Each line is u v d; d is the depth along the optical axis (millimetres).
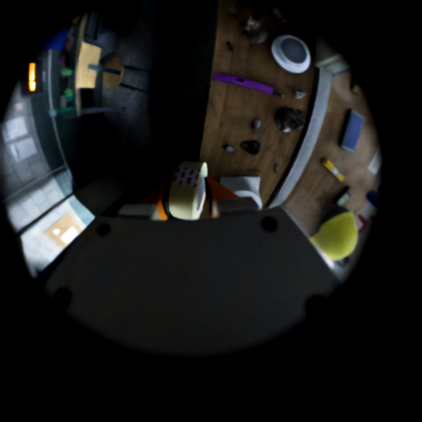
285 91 172
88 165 1505
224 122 266
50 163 847
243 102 226
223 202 54
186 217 80
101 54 731
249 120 241
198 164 87
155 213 55
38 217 663
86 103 1132
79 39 320
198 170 80
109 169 2009
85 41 402
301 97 155
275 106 200
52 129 774
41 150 690
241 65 181
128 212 52
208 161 333
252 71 180
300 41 77
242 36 138
